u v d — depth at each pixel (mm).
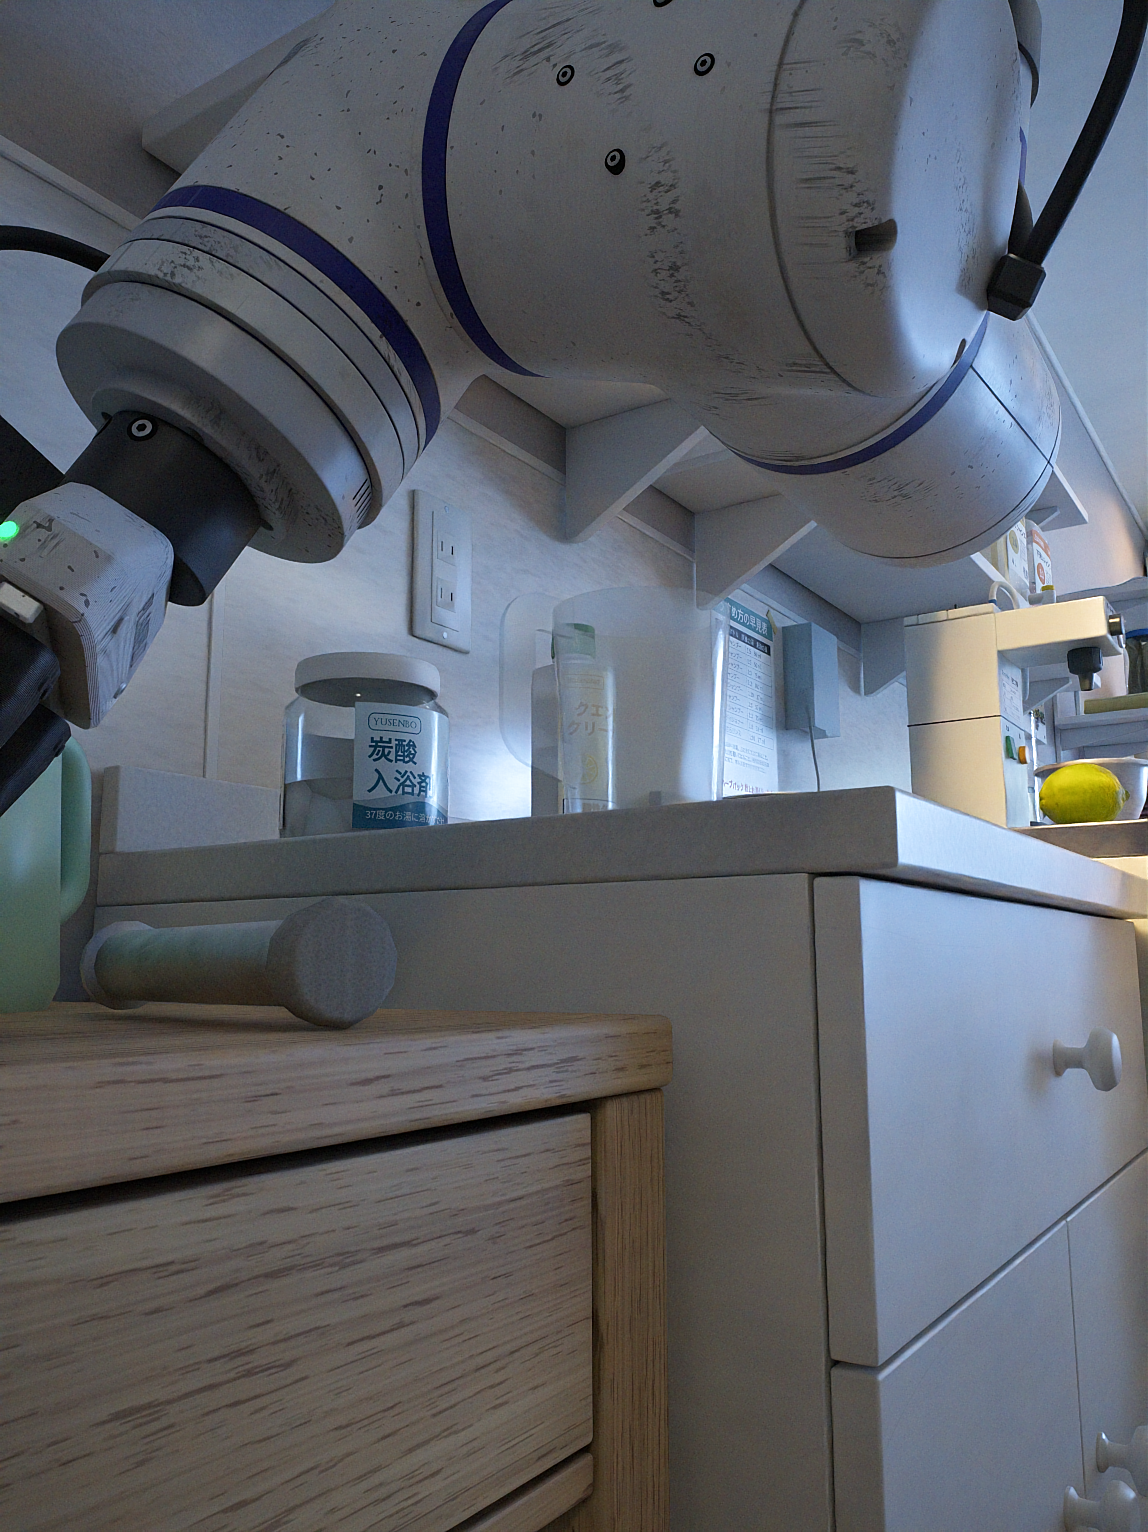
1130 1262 782
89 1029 326
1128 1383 741
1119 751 3104
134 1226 233
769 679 1491
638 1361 375
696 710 1318
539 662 1068
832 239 255
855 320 267
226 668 768
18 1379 211
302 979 309
